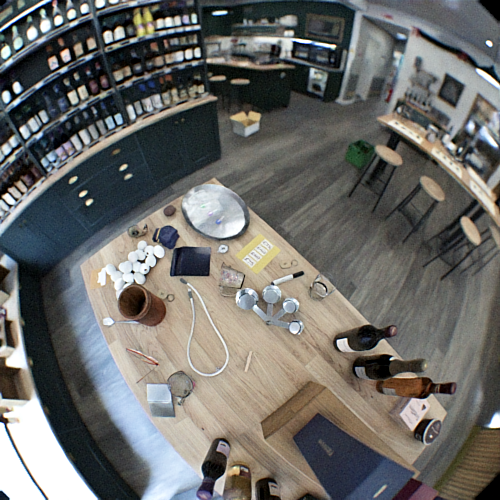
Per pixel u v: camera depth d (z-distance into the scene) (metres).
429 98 2.107
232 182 2.265
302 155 2.557
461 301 1.383
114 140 1.386
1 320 0.801
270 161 2.473
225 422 0.491
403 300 1.487
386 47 2.853
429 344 1.231
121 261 0.799
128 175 1.747
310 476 0.276
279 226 1.930
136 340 0.630
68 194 1.387
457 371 1.001
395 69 4.753
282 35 3.305
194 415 0.502
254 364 0.595
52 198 1.274
